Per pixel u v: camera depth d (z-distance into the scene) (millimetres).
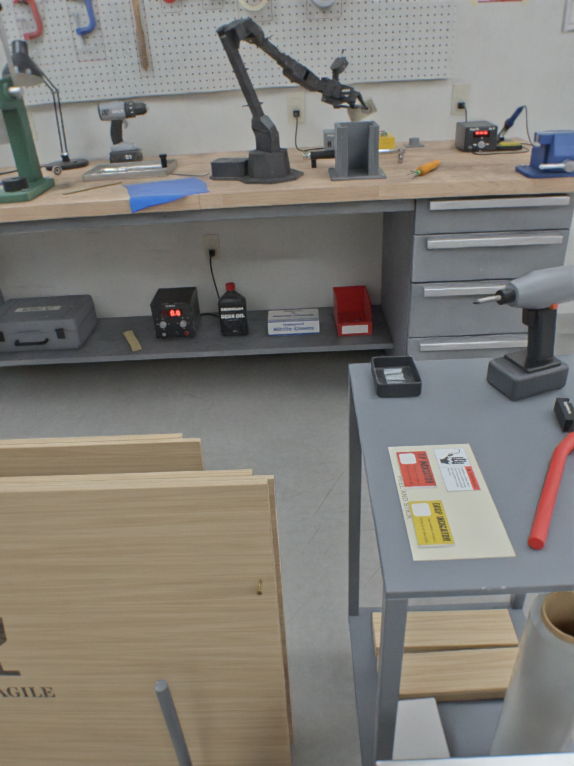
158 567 826
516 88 2207
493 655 1163
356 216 2479
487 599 1490
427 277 1870
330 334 2405
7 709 976
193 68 2163
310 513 1802
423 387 914
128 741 1006
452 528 652
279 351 2334
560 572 591
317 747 1197
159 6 2056
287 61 1689
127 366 2696
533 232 1788
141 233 2525
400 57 2137
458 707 1113
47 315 2394
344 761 1169
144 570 829
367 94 2228
